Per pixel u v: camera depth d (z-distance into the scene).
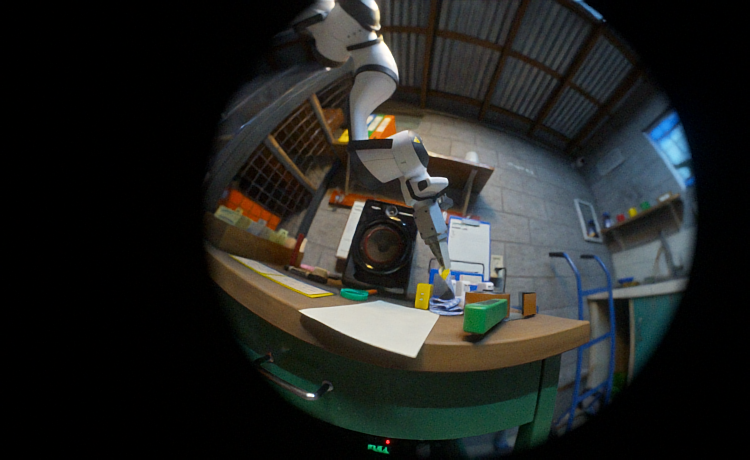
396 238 0.470
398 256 0.445
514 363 0.130
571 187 1.221
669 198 0.434
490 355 0.133
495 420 0.110
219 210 0.152
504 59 0.805
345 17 0.139
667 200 0.448
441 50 0.872
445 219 0.794
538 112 1.240
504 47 0.744
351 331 0.110
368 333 0.117
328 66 0.235
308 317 0.112
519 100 1.182
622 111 0.839
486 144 1.196
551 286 0.754
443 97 1.245
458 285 0.480
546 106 1.107
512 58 0.854
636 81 0.523
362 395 0.106
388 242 0.478
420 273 0.674
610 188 1.064
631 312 0.434
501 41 0.746
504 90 1.127
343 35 0.174
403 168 0.300
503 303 0.218
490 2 0.500
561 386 0.467
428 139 1.086
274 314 0.098
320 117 0.560
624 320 0.648
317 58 0.202
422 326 0.178
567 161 1.437
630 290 0.472
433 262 0.710
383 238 0.476
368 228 0.449
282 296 0.117
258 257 0.217
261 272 0.148
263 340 0.094
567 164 1.403
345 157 0.717
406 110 1.233
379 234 0.444
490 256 0.740
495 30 0.677
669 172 0.488
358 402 0.099
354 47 0.207
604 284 0.823
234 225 0.168
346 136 0.666
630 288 0.477
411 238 0.463
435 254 0.383
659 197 0.524
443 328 0.184
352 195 0.751
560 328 0.162
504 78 1.025
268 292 0.107
